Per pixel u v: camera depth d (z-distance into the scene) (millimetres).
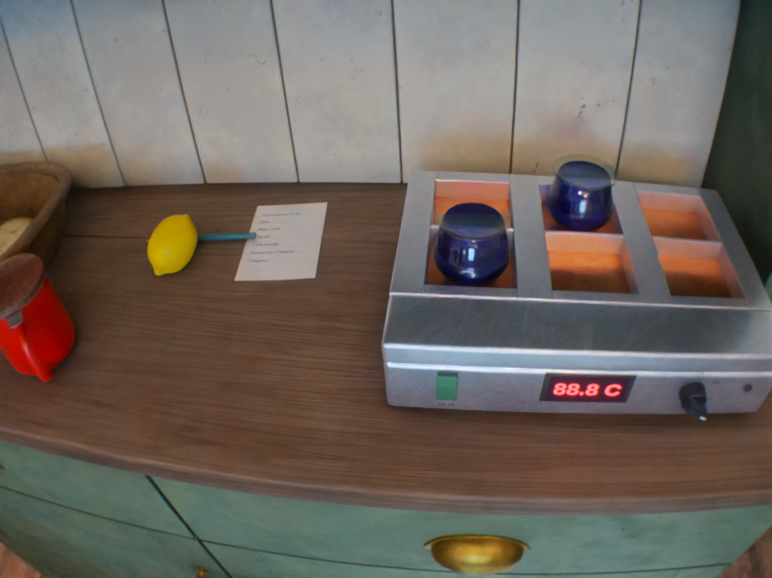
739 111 557
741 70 539
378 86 660
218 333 576
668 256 520
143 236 706
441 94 658
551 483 437
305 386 523
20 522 779
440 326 445
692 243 506
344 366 538
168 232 613
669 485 422
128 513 605
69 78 677
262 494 472
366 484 448
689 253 514
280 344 561
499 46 606
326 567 620
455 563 508
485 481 444
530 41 596
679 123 633
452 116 676
